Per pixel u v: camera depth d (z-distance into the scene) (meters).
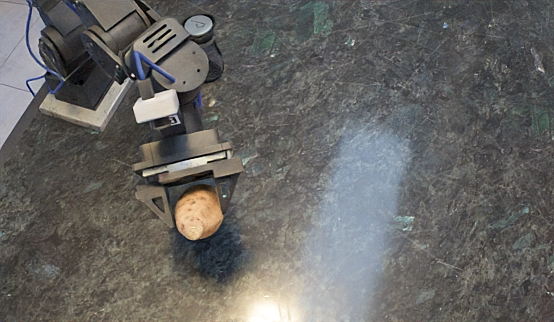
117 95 0.799
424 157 0.751
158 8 0.929
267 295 0.648
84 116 0.779
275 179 0.736
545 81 0.831
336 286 0.653
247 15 0.911
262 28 0.893
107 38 0.490
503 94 0.814
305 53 0.860
